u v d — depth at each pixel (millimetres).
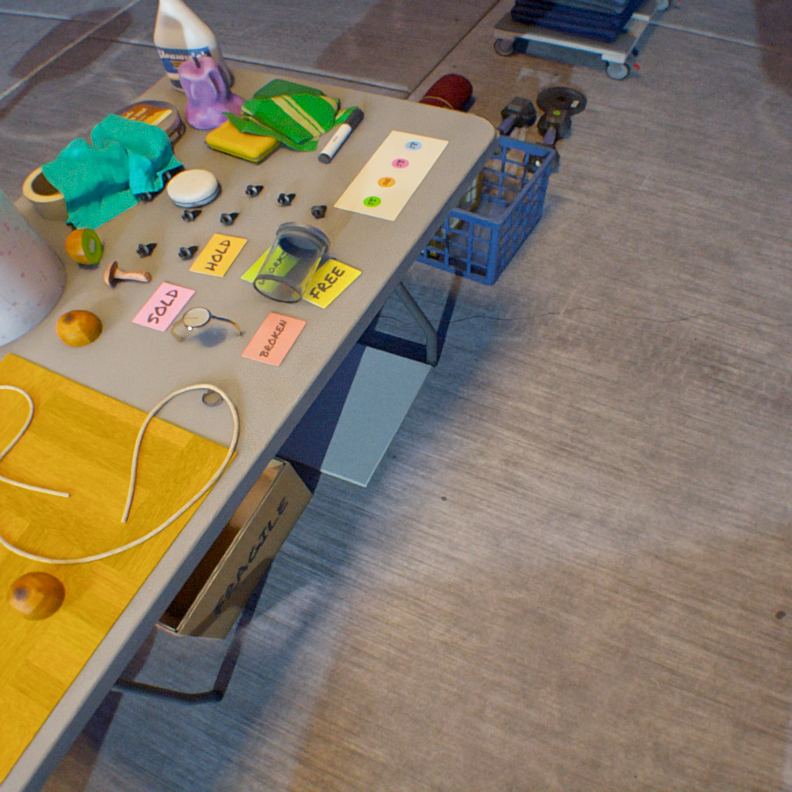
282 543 1362
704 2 2391
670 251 1712
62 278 828
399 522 1379
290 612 1295
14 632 601
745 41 2233
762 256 1684
